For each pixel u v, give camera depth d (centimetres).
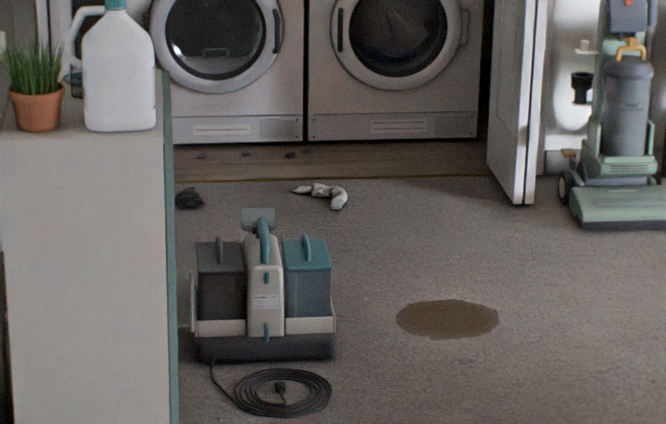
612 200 491.2
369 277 456.3
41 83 317.2
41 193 322.2
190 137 552.1
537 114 495.3
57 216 324.5
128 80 318.3
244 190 517.8
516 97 497.2
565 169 535.7
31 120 319.8
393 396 391.5
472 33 548.5
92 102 319.5
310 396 390.1
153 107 323.3
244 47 584.1
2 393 372.5
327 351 405.3
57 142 318.5
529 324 429.7
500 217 499.8
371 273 458.9
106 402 341.7
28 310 331.7
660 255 474.2
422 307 438.1
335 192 509.6
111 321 334.6
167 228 328.2
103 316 334.0
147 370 339.8
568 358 411.7
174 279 332.7
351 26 540.2
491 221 496.6
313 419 380.4
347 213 500.9
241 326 402.8
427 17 587.3
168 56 535.5
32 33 498.3
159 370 340.2
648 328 428.7
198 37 581.0
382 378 400.0
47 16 471.0
